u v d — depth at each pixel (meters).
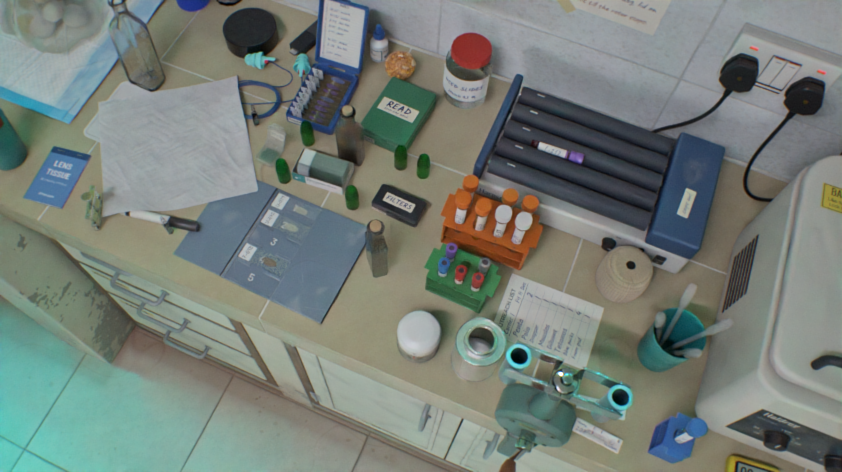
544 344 1.008
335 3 1.134
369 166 1.137
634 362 1.000
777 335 0.788
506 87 1.222
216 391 1.833
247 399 1.827
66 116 1.156
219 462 1.750
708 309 1.042
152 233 1.067
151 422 1.789
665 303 1.044
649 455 0.940
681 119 1.143
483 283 0.992
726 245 1.093
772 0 0.892
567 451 0.946
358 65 1.195
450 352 0.998
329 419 1.811
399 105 1.152
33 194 1.085
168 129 1.153
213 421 1.797
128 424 1.784
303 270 1.041
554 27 1.087
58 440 1.757
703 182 1.025
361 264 1.056
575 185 1.022
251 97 1.192
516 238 1.000
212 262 1.044
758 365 0.796
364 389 1.363
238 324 1.330
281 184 1.115
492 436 1.266
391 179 1.127
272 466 1.751
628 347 1.010
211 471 1.739
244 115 1.161
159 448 1.759
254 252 1.056
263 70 1.220
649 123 1.182
